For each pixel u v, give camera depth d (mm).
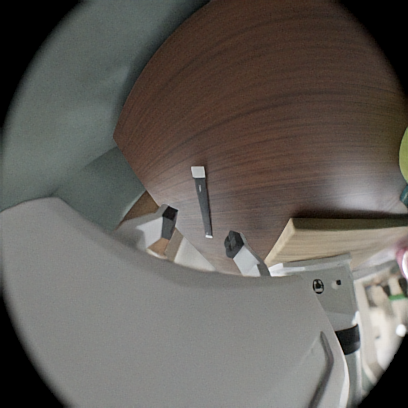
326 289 71
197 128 56
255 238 126
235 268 265
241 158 63
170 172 89
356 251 52
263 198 79
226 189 85
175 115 52
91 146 67
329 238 60
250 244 141
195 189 96
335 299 54
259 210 90
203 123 53
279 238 107
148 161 85
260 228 108
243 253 72
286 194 68
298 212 75
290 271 122
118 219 141
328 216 61
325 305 60
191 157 73
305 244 79
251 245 143
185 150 70
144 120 56
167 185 103
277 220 91
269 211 87
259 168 63
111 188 129
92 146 69
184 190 101
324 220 63
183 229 170
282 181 63
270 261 133
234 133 53
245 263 69
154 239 57
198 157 71
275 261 127
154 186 110
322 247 73
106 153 114
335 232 52
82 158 64
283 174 59
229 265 256
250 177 70
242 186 78
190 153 71
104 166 113
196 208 117
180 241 878
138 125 59
